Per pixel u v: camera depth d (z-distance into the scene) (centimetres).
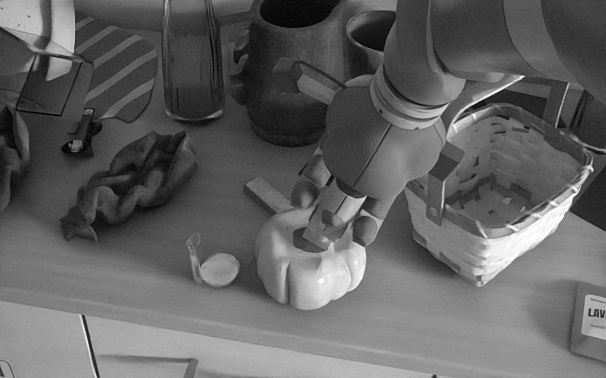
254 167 99.8
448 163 64.6
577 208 96.7
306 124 99.3
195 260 82.6
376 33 111.7
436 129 62.9
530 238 85.5
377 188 63.3
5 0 100.2
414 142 62.1
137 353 91.6
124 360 93.1
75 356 94.3
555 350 82.0
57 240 89.5
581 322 83.3
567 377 79.7
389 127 61.1
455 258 85.3
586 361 81.2
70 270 86.5
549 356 81.4
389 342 81.7
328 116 65.0
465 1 39.2
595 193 97.4
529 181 93.6
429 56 52.2
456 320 84.1
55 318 89.5
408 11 51.1
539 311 85.6
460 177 93.7
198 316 82.9
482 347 81.8
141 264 87.6
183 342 88.5
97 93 108.4
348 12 114.8
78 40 117.3
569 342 82.8
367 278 87.7
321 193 97.1
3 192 89.6
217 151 101.7
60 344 93.0
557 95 86.7
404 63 53.9
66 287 84.8
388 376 86.4
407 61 53.5
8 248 88.3
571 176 88.0
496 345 82.1
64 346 93.2
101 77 111.1
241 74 99.6
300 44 92.1
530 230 83.5
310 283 80.0
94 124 102.5
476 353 81.2
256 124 102.1
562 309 85.9
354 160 62.0
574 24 24.9
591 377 79.8
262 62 95.2
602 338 81.6
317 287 80.3
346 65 116.8
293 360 87.3
